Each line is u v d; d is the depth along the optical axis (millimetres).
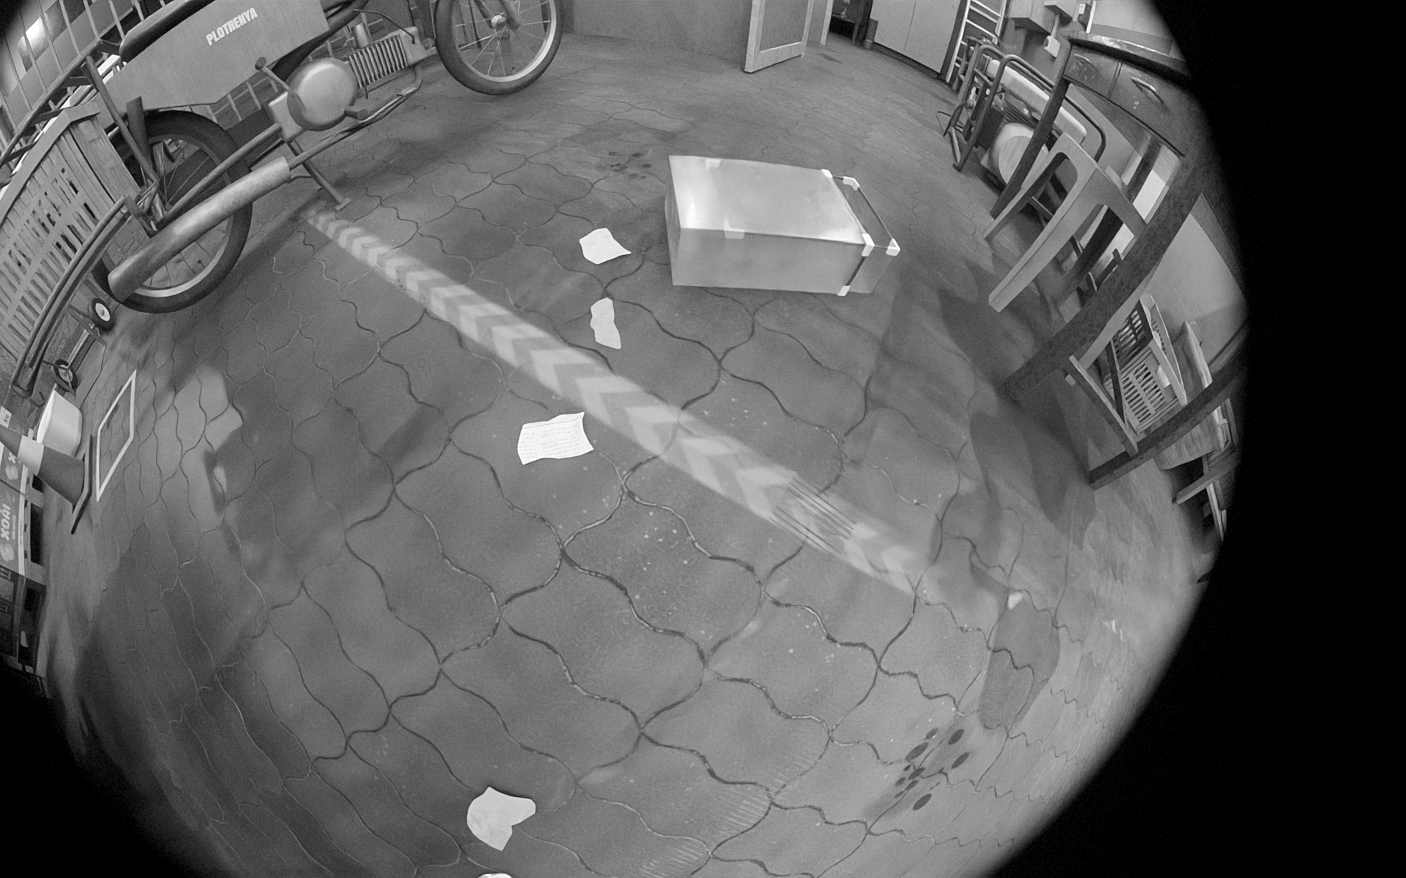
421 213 809
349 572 399
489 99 1206
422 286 673
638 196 772
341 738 254
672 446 480
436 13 801
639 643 349
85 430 529
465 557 416
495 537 430
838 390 498
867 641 299
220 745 170
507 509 449
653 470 465
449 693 315
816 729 246
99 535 340
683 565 396
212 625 314
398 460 491
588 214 747
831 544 382
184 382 602
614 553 412
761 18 1070
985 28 1305
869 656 287
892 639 290
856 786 169
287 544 415
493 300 638
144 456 487
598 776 250
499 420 517
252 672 285
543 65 1204
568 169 852
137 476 456
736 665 319
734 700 293
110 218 241
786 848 130
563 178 831
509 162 898
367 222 822
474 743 277
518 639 358
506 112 1106
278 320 670
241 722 221
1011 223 738
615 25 1646
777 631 335
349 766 227
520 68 1426
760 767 230
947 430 433
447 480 473
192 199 539
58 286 174
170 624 286
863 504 402
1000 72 494
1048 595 211
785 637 328
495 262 689
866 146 931
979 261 635
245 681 271
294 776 188
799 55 1608
